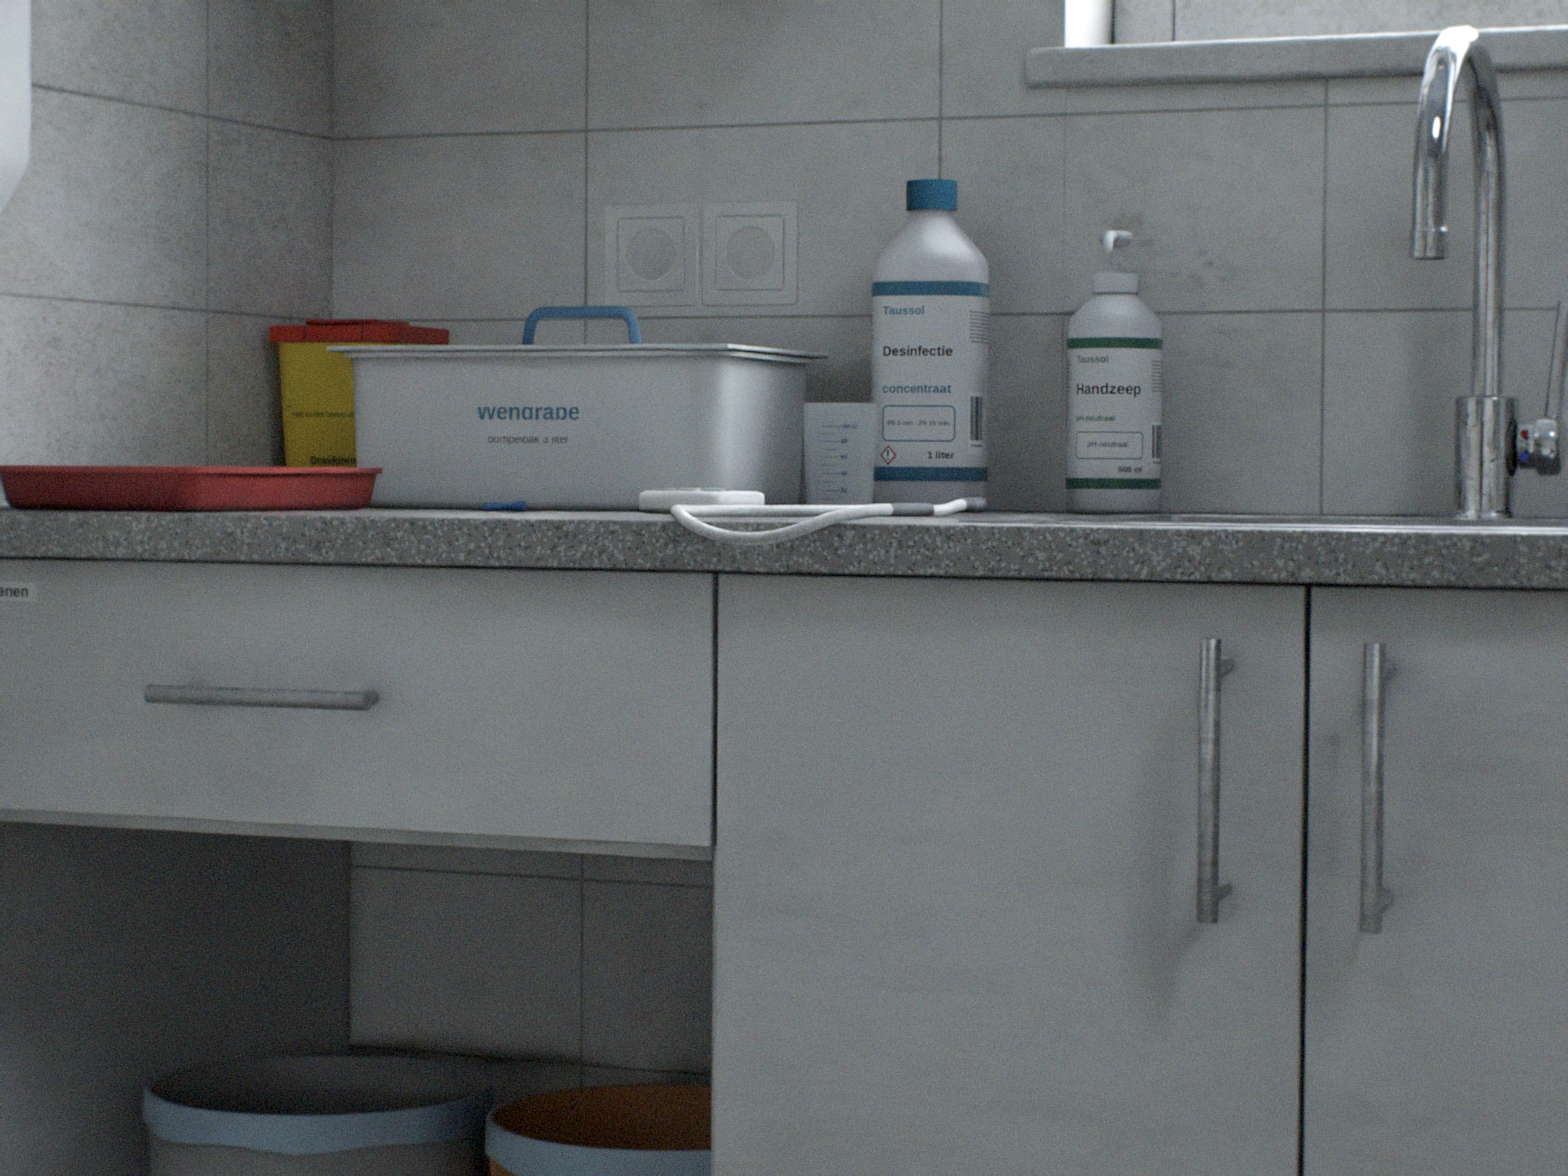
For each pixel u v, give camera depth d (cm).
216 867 266.4
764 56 269.4
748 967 208.7
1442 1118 192.7
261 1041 273.1
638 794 211.2
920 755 204.0
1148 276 258.0
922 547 201.4
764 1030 208.4
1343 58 250.7
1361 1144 194.5
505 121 278.3
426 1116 243.7
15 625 228.3
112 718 225.6
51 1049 246.5
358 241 283.8
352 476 241.6
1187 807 197.8
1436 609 192.0
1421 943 192.8
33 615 227.8
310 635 219.7
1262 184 254.5
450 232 280.5
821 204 268.0
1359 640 193.7
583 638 212.3
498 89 278.4
